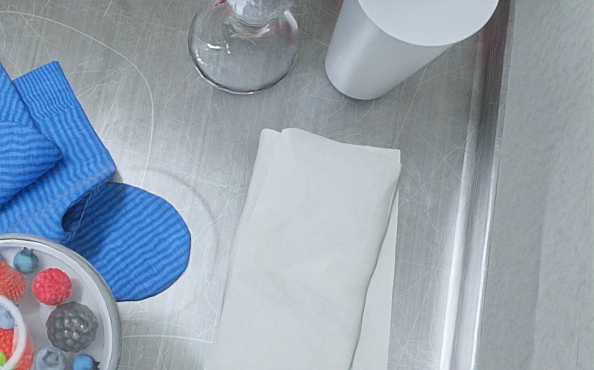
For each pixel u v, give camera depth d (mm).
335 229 320
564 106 374
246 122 352
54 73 352
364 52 300
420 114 351
